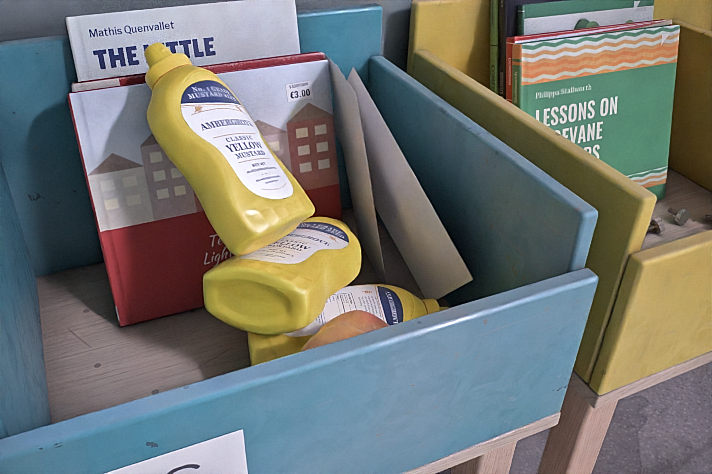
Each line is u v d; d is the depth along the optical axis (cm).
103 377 57.7
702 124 86.9
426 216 59.9
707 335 60.2
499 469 60.7
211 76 55.1
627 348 55.0
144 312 63.1
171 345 61.2
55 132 61.8
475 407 49.7
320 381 40.7
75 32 57.3
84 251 69.5
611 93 76.6
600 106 76.5
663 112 81.0
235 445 40.4
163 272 62.7
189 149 51.0
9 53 56.6
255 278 50.9
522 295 45.7
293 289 50.1
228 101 55.1
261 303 51.7
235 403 38.5
